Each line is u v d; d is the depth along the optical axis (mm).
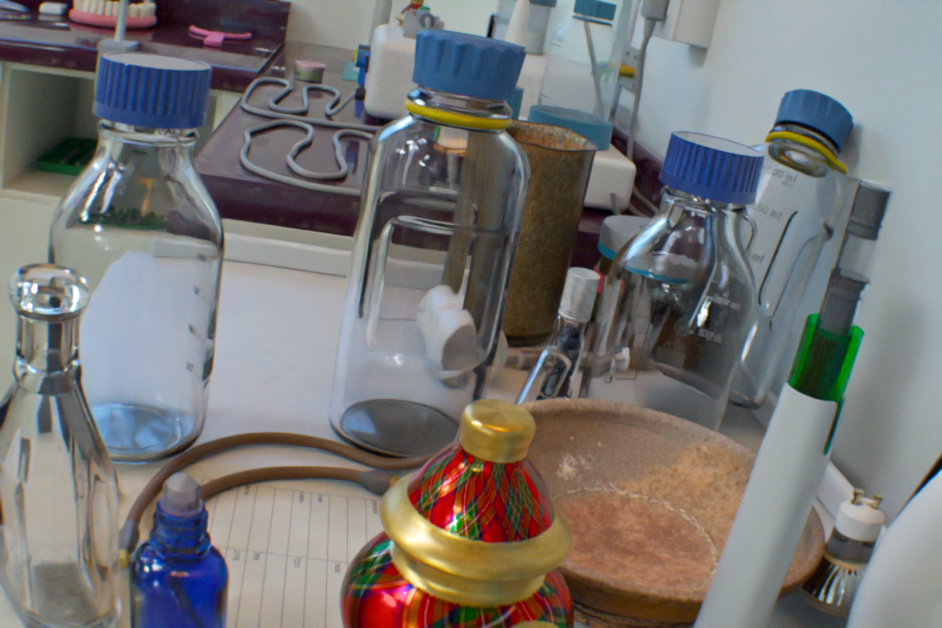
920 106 570
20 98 1342
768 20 815
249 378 541
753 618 296
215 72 1283
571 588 340
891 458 547
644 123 1122
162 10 1643
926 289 541
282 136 931
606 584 333
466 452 276
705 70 951
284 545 397
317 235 777
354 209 776
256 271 707
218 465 445
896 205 586
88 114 1690
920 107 570
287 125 986
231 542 390
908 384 544
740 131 847
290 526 412
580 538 420
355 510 436
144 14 1508
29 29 1327
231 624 339
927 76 565
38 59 1234
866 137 633
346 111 1126
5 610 306
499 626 269
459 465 276
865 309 605
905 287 563
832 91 688
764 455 288
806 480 283
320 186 763
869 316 599
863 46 649
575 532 424
